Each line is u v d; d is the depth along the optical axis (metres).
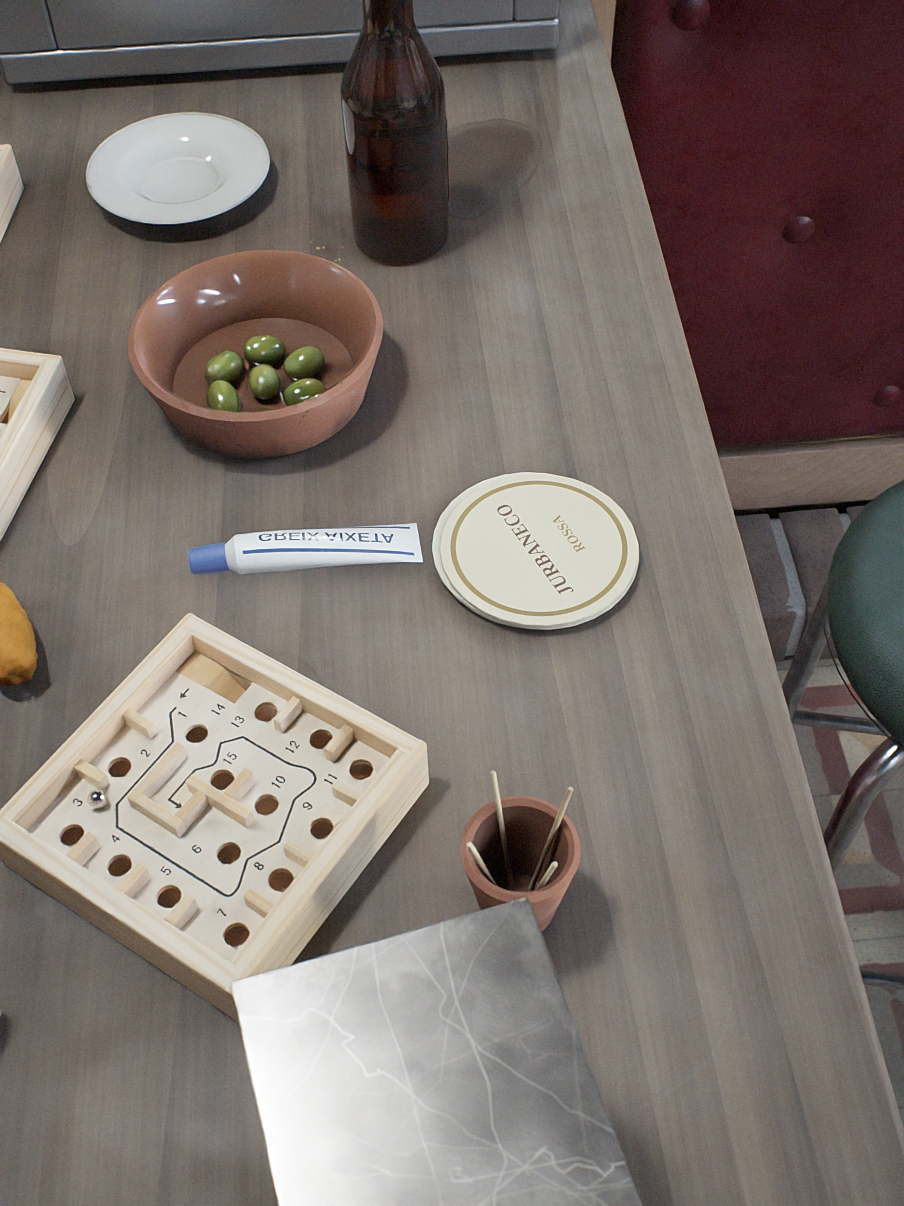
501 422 0.732
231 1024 0.537
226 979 0.517
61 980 0.550
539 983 0.401
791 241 1.610
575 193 0.849
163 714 0.603
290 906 0.534
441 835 0.585
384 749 0.584
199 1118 0.516
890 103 1.466
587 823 0.587
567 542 0.670
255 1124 0.514
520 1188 0.367
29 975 0.551
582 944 0.555
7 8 0.876
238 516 0.695
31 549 0.685
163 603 0.663
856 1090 0.518
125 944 0.555
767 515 1.970
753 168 1.516
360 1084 0.384
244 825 0.568
